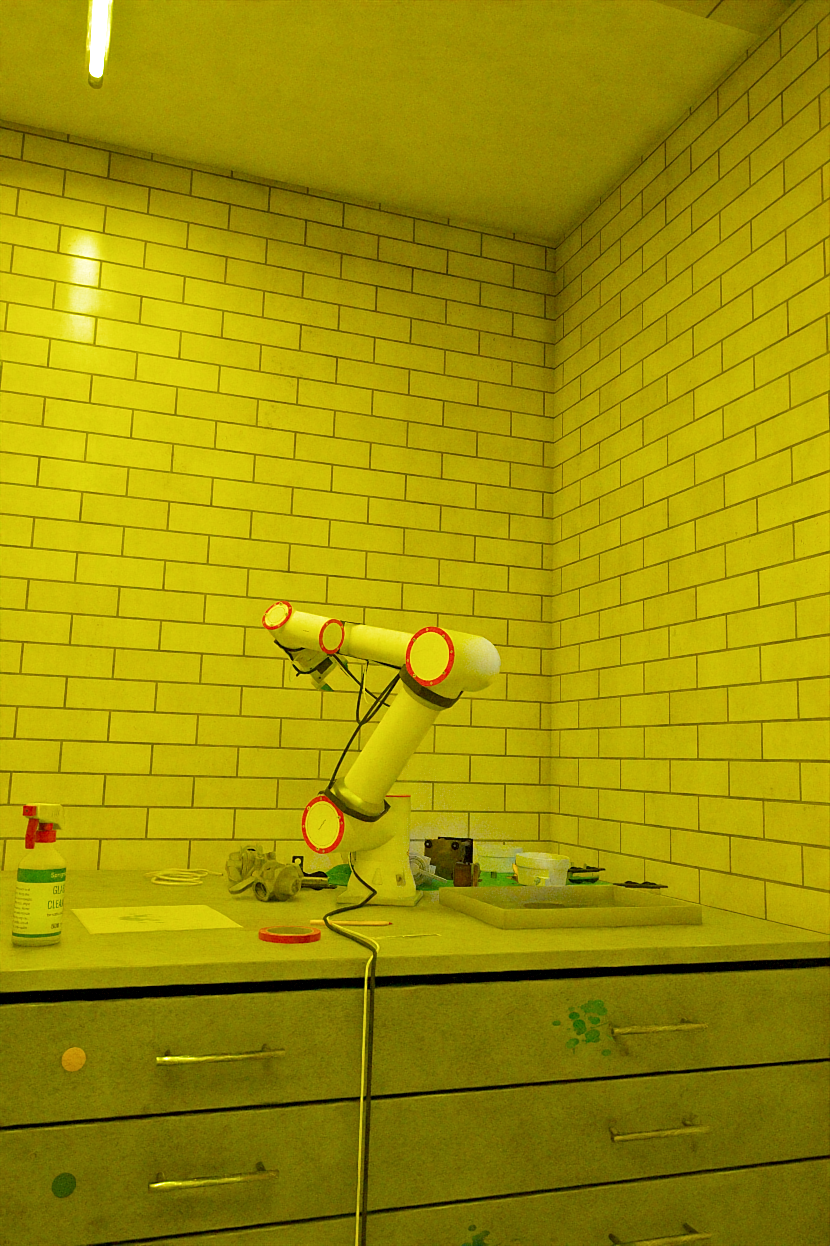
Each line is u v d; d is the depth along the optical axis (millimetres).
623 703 2757
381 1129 1516
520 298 3317
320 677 2429
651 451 2724
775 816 2146
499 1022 1601
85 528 2754
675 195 2712
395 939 1700
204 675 2809
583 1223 1603
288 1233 1452
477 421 3203
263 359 2990
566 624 3105
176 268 2937
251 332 2989
